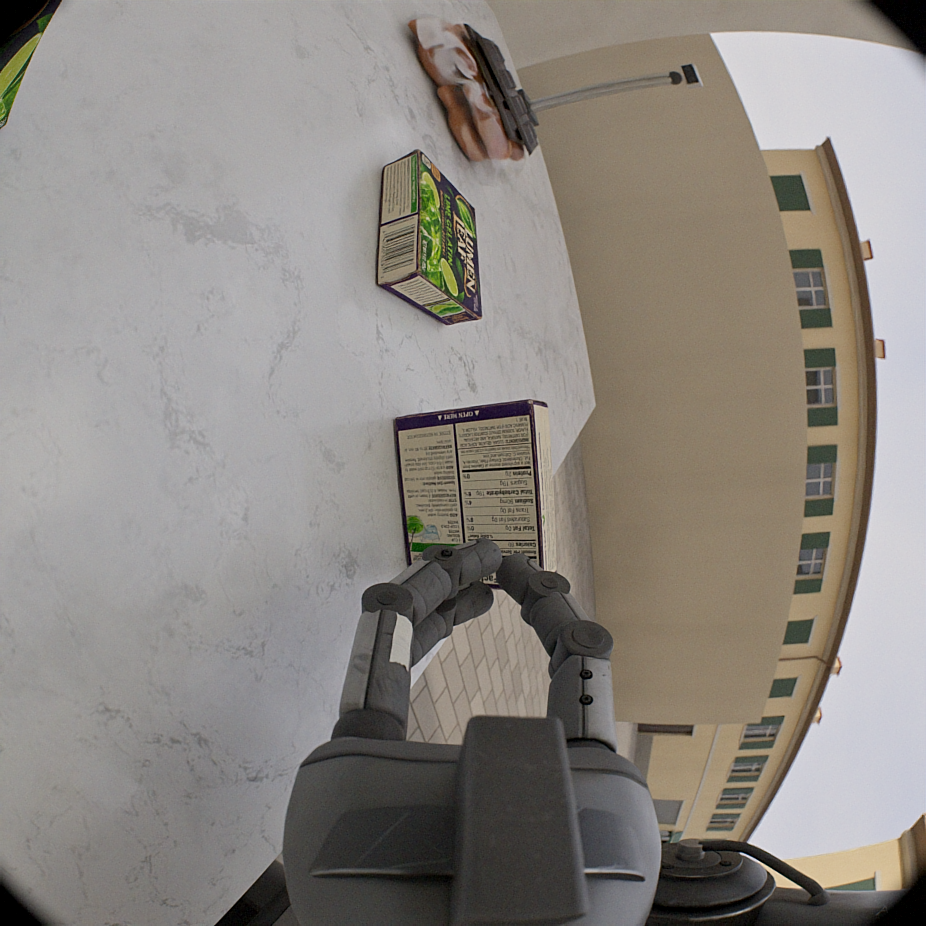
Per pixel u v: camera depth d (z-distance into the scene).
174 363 0.112
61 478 0.079
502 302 0.370
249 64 0.119
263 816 0.115
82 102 0.062
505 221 0.403
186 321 0.115
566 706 0.096
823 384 8.667
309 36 0.147
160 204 0.100
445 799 0.056
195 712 0.104
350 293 0.189
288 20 0.131
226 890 0.087
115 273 0.090
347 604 0.176
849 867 2.841
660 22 0.700
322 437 0.171
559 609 0.131
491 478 0.192
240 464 0.134
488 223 0.358
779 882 3.488
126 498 0.096
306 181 0.160
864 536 8.277
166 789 0.086
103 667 0.081
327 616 0.164
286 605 0.146
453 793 0.057
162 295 0.106
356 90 0.188
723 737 12.621
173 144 0.099
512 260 0.409
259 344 0.142
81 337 0.083
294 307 0.158
